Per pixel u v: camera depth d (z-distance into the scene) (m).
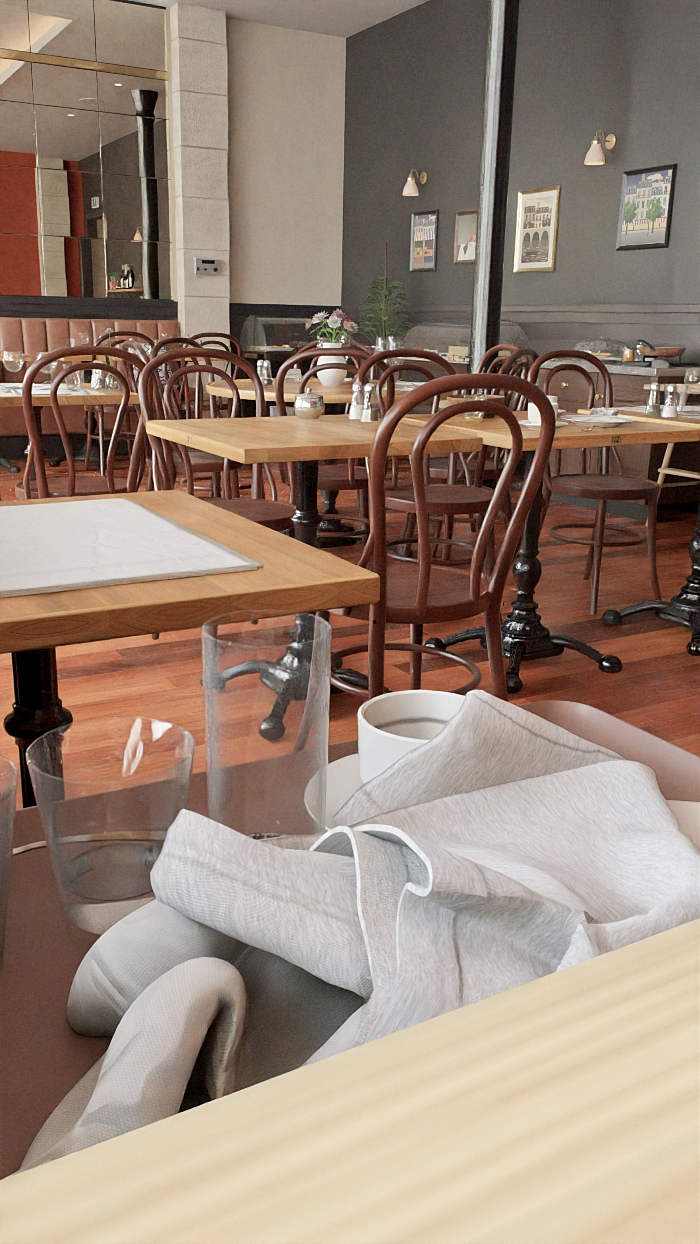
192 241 8.037
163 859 0.369
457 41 7.143
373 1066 0.080
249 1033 0.370
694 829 0.575
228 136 8.124
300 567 1.175
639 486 3.770
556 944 0.381
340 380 4.421
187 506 1.540
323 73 8.374
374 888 0.379
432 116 7.500
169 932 0.378
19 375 7.656
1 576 1.077
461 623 3.592
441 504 3.306
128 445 7.040
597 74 6.047
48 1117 0.380
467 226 7.284
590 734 0.737
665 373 5.256
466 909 0.380
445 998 0.324
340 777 0.637
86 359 6.721
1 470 6.886
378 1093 0.077
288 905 0.362
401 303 8.156
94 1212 0.067
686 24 5.453
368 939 0.354
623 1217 0.067
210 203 8.030
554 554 4.700
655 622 3.651
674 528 5.362
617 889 0.501
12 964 0.469
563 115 6.332
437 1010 0.320
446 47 7.258
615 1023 0.086
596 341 6.316
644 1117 0.076
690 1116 0.076
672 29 5.536
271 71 8.159
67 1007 0.427
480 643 3.199
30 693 1.294
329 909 0.366
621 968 0.093
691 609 3.470
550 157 6.477
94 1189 0.068
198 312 8.213
